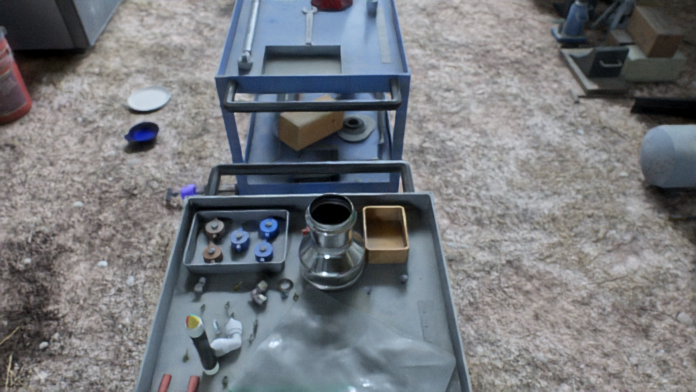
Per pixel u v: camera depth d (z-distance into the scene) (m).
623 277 1.840
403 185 0.972
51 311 1.737
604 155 2.308
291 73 1.256
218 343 0.749
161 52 2.927
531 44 2.999
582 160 2.283
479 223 2.020
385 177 1.508
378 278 0.858
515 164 2.264
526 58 2.889
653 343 1.656
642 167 2.125
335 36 1.393
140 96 2.607
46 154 2.306
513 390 1.549
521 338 1.671
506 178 2.201
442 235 1.973
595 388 1.552
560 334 1.681
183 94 2.636
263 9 1.503
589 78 2.680
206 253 0.867
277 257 0.884
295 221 0.947
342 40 1.378
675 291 1.797
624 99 2.614
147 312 1.737
